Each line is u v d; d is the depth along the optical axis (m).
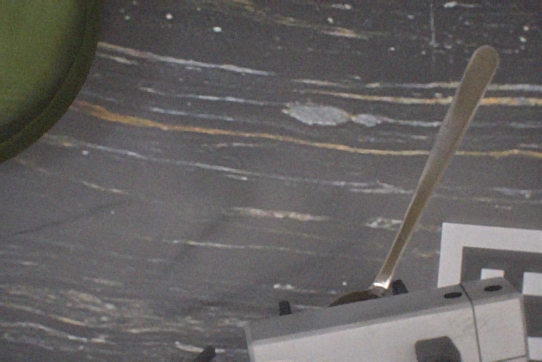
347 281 0.808
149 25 0.814
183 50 0.813
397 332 0.452
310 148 0.811
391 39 0.814
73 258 0.809
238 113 0.812
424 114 0.812
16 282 0.808
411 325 0.452
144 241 0.809
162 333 0.807
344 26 0.814
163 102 0.812
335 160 0.811
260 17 0.814
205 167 0.811
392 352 0.453
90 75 0.813
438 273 0.808
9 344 0.807
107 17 0.814
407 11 0.814
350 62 0.813
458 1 0.814
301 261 0.809
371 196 0.810
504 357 0.457
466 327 0.454
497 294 0.456
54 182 0.811
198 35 0.814
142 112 0.812
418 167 0.811
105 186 0.810
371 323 0.452
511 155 0.811
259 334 0.457
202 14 0.814
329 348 0.451
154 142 0.811
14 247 0.809
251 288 0.808
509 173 0.810
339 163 0.811
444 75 0.813
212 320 0.807
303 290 0.808
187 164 0.811
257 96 0.812
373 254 0.809
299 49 0.813
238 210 0.810
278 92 0.812
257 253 0.809
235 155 0.811
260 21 0.814
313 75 0.813
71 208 0.810
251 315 0.807
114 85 0.813
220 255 0.809
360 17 0.814
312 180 0.810
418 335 0.453
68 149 0.811
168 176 0.811
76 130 0.812
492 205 0.810
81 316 0.808
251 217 0.810
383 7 0.814
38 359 0.807
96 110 0.812
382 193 0.810
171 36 0.814
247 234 0.809
